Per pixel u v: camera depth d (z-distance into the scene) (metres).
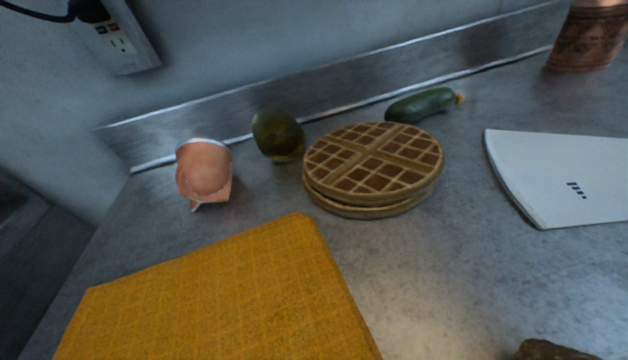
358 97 0.506
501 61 0.540
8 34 0.333
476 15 0.492
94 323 0.216
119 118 0.438
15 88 0.372
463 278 0.196
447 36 0.472
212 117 0.451
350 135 0.348
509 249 0.208
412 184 0.242
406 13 0.454
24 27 0.333
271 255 0.234
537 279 0.185
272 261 0.228
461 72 0.532
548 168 0.260
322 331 0.175
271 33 0.416
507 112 0.377
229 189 0.330
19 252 0.417
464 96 0.448
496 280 0.190
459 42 0.487
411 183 0.245
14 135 0.412
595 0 0.376
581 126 0.316
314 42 0.443
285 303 0.195
